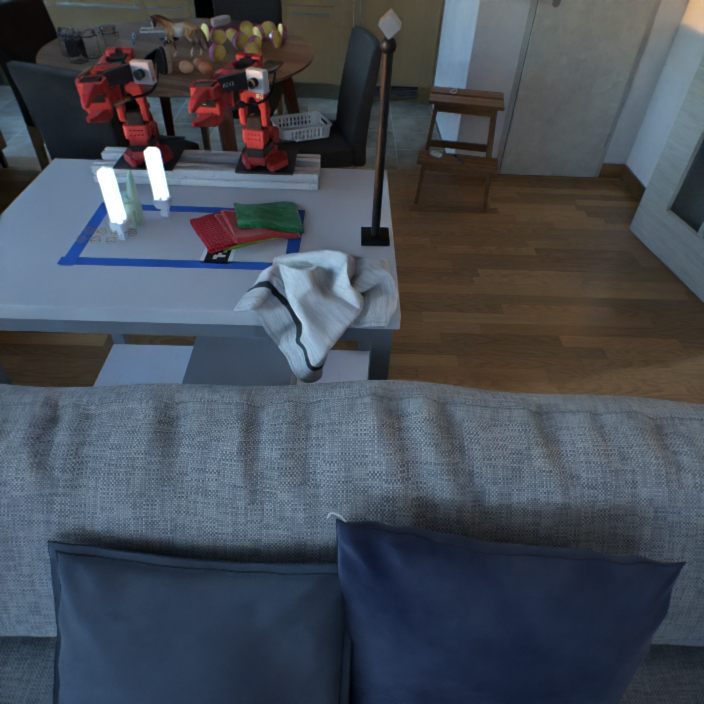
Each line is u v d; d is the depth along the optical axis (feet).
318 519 2.545
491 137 9.383
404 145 11.818
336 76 13.248
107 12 12.323
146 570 2.423
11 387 2.843
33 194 4.095
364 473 2.551
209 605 2.329
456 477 2.571
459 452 2.637
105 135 6.364
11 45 8.144
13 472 2.541
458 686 2.275
